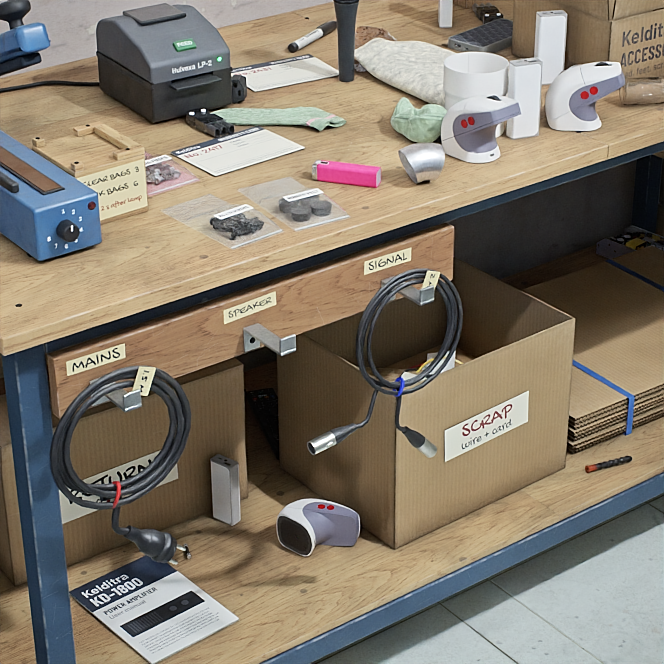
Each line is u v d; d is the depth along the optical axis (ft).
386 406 8.242
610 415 9.410
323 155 7.646
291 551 8.581
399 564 8.476
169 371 6.756
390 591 8.279
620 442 9.482
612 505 9.080
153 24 8.048
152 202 7.193
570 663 8.852
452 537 8.680
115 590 8.275
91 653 7.875
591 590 9.407
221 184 7.360
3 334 6.148
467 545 8.616
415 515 8.580
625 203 12.056
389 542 8.591
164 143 7.789
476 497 8.841
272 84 8.458
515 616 9.206
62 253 6.679
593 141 7.774
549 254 11.765
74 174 6.823
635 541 9.819
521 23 8.725
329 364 8.544
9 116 8.111
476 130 7.448
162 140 7.822
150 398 8.363
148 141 7.813
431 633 9.081
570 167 7.635
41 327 6.205
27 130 7.947
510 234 11.442
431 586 8.399
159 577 8.366
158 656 7.826
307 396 8.811
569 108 7.832
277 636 7.976
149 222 7.011
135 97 8.053
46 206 6.561
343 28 8.361
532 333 9.114
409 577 8.379
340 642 8.136
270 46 9.008
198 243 6.826
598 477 9.167
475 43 8.875
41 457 6.608
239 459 8.867
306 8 9.597
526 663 8.854
